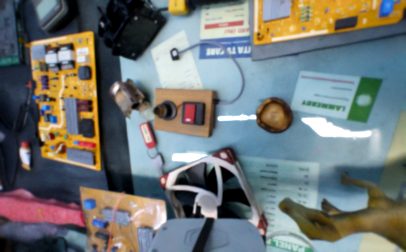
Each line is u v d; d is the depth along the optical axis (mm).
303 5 239
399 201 180
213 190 321
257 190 315
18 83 540
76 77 431
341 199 269
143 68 375
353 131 252
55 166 522
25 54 497
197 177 335
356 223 178
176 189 339
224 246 158
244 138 313
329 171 270
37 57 464
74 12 411
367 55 236
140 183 420
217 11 301
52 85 460
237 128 315
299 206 194
